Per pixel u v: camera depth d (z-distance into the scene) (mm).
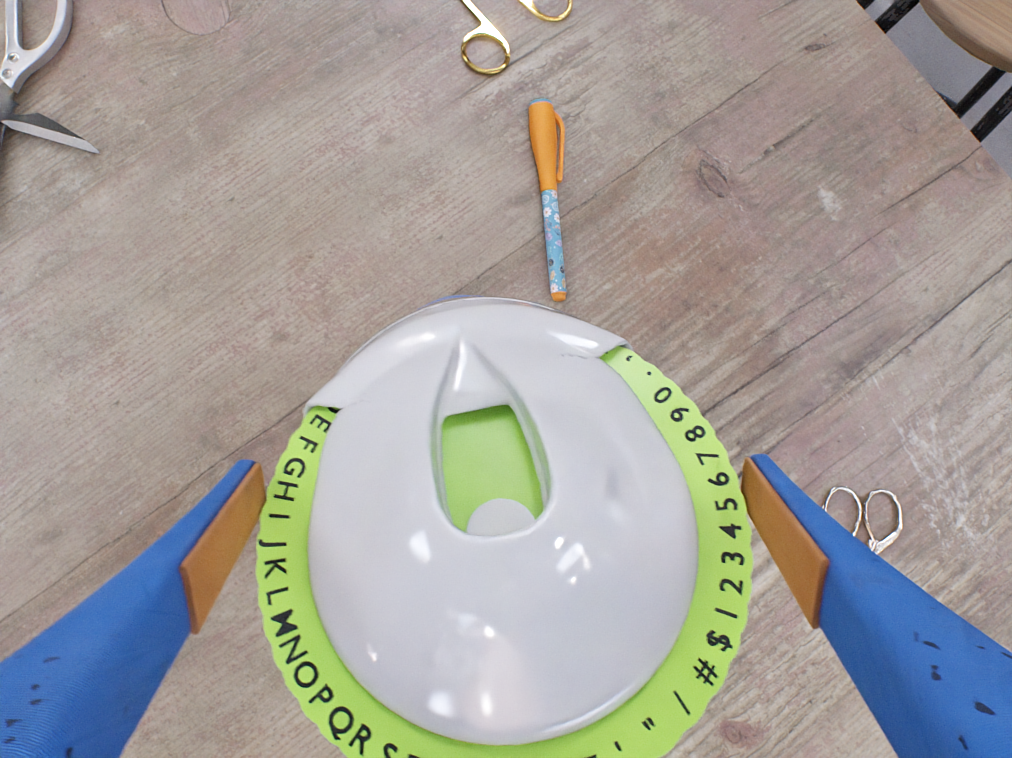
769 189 509
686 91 519
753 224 504
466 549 120
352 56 517
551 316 155
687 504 135
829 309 496
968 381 490
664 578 128
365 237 496
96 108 506
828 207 508
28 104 505
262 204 497
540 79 517
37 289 484
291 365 480
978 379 491
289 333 484
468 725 121
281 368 480
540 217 501
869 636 95
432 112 511
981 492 478
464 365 151
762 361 489
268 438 472
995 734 75
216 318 484
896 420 485
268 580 136
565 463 127
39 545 458
